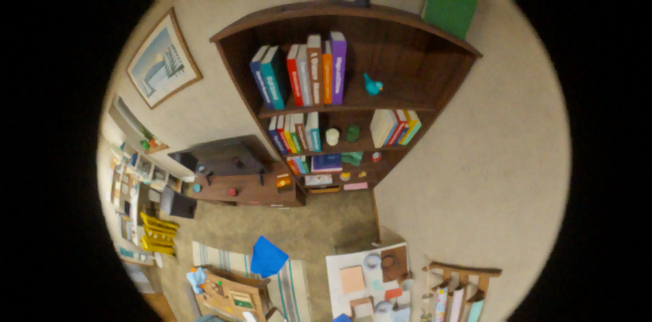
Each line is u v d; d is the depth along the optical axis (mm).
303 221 1659
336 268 827
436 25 253
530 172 134
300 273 1357
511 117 200
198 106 655
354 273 786
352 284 747
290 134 655
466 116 412
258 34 405
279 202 1342
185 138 881
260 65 339
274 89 430
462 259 370
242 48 328
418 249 752
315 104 509
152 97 382
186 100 574
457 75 377
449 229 509
